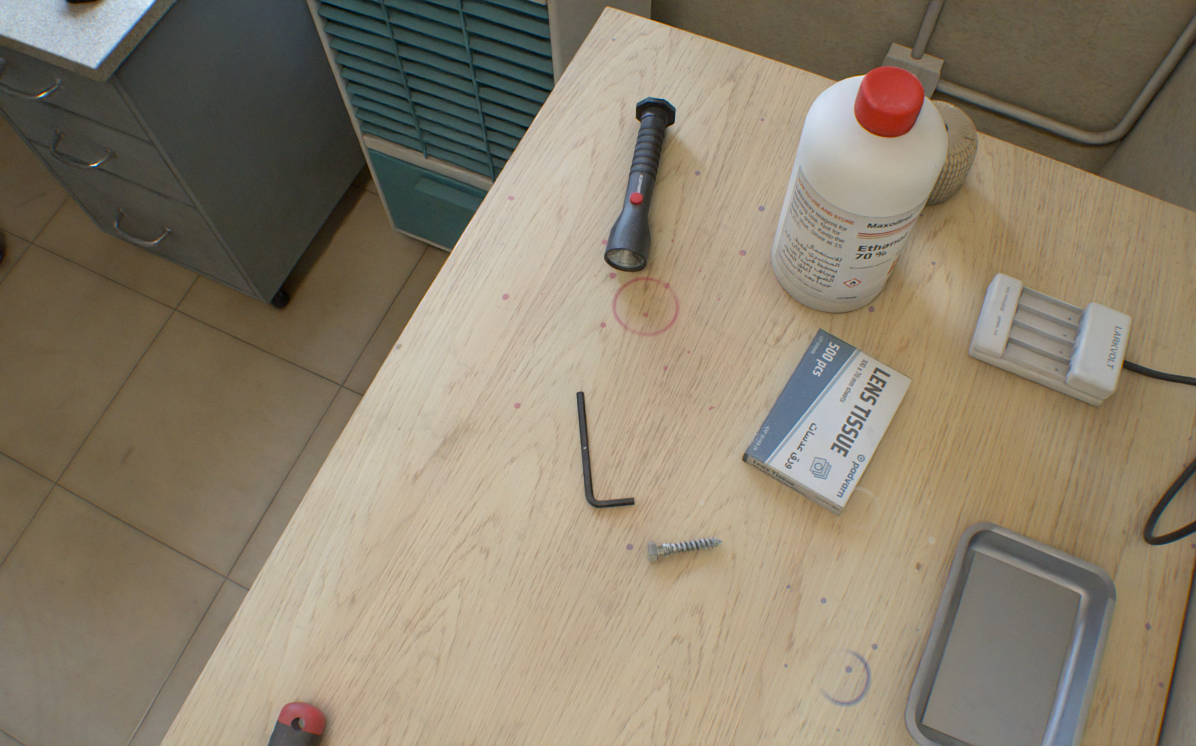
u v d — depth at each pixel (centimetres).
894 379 72.0
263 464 165.4
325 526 69.8
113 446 167.3
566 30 111.4
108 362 174.8
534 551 68.7
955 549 68.0
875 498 69.9
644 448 72.0
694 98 86.5
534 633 66.2
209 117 133.8
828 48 151.4
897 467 70.9
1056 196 81.3
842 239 66.7
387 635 66.2
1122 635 64.9
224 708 64.1
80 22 111.2
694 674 64.7
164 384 172.5
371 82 137.2
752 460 70.2
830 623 66.0
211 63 129.6
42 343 176.9
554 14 106.9
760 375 74.4
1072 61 131.9
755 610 66.5
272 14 137.8
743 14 153.2
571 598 67.2
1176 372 73.7
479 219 81.2
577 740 63.0
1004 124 148.1
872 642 65.3
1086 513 68.9
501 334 76.4
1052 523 68.6
